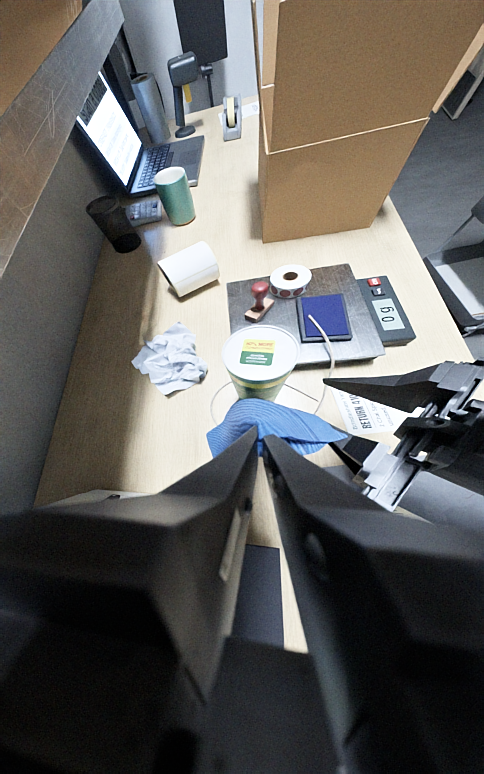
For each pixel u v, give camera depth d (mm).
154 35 742
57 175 442
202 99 885
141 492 310
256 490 284
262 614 196
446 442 120
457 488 247
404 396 155
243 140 609
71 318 448
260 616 195
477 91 1879
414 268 361
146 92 595
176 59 550
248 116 653
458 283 1113
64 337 427
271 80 375
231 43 760
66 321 435
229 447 67
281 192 352
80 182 506
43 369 378
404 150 299
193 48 707
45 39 205
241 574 209
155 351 382
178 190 444
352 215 387
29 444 345
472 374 127
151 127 663
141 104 619
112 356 412
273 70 365
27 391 348
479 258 1142
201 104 899
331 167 319
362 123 271
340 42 211
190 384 354
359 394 183
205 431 326
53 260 416
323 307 310
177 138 687
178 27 670
